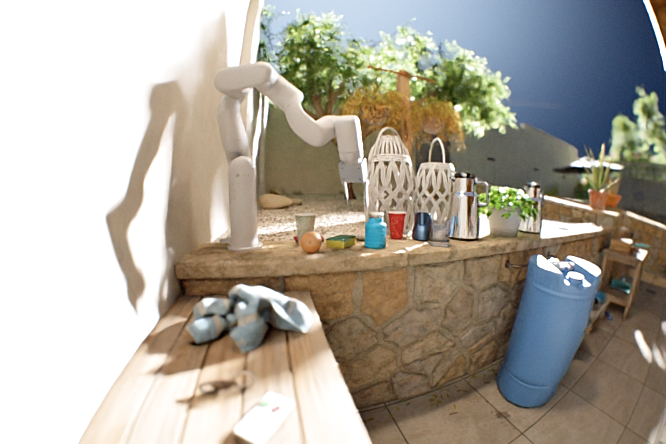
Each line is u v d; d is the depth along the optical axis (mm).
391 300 807
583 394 590
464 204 911
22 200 112
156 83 426
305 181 5669
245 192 750
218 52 905
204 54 724
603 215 1603
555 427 507
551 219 2266
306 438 229
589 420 428
